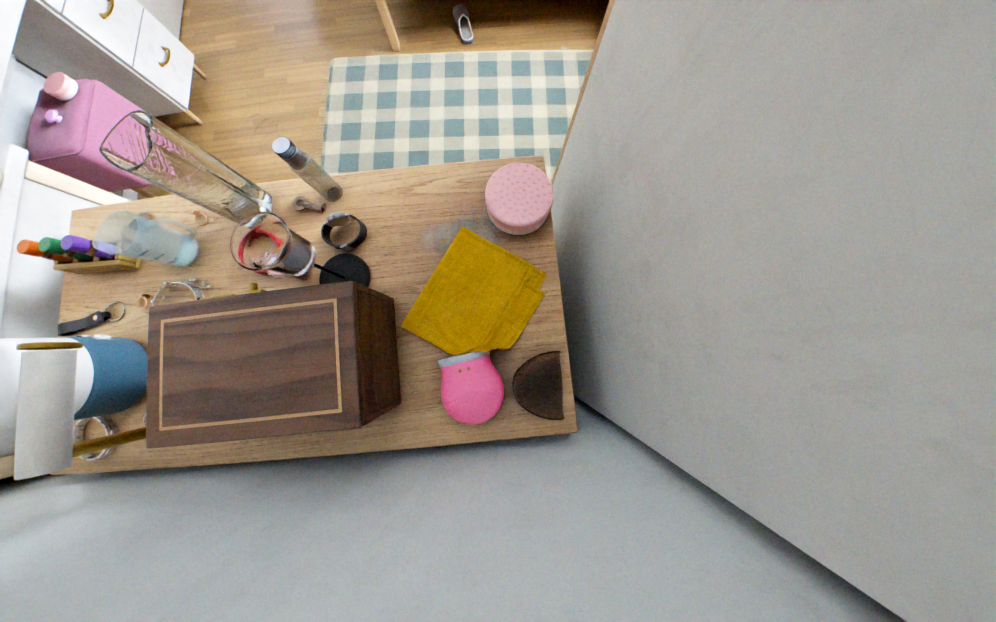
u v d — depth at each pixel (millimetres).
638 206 266
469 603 146
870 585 107
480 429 352
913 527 94
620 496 233
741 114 148
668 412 248
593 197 376
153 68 1085
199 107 1345
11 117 890
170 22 1341
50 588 167
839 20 100
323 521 234
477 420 321
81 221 380
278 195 386
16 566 188
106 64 974
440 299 366
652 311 260
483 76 1363
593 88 337
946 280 82
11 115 889
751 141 144
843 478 116
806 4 110
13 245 357
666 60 202
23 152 365
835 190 110
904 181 89
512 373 360
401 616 141
